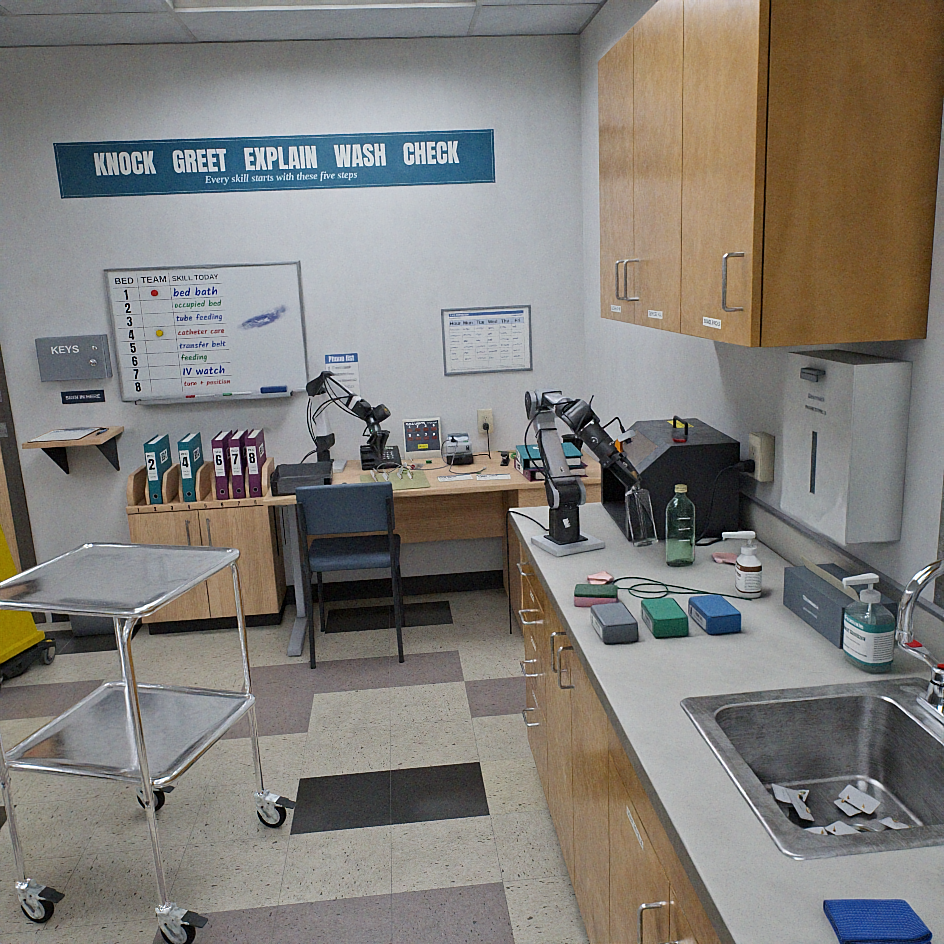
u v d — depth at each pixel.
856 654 1.581
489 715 3.291
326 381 4.040
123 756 2.257
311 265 4.154
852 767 1.511
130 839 2.649
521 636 3.986
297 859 2.524
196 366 4.192
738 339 1.600
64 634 4.247
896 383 1.628
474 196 4.157
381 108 4.030
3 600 2.123
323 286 4.181
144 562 2.390
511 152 4.129
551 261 4.259
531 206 4.193
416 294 4.232
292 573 4.482
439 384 4.340
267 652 3.937
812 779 1.507
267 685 3.616
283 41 3.928
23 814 2.800
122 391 4.180
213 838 2.636
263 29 3.738
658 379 3.190
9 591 2.207
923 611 1.610
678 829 1.160
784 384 2.164
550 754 2.441
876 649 1.551
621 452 2.178
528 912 2.275
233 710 2.473
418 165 4.099
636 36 2.096
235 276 4.118
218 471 4.022
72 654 4.010
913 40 1.460
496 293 4.268
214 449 3.998
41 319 4.090
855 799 1.432
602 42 3.659
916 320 1.569
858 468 1.659
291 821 2.702
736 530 2.367
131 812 2.785
